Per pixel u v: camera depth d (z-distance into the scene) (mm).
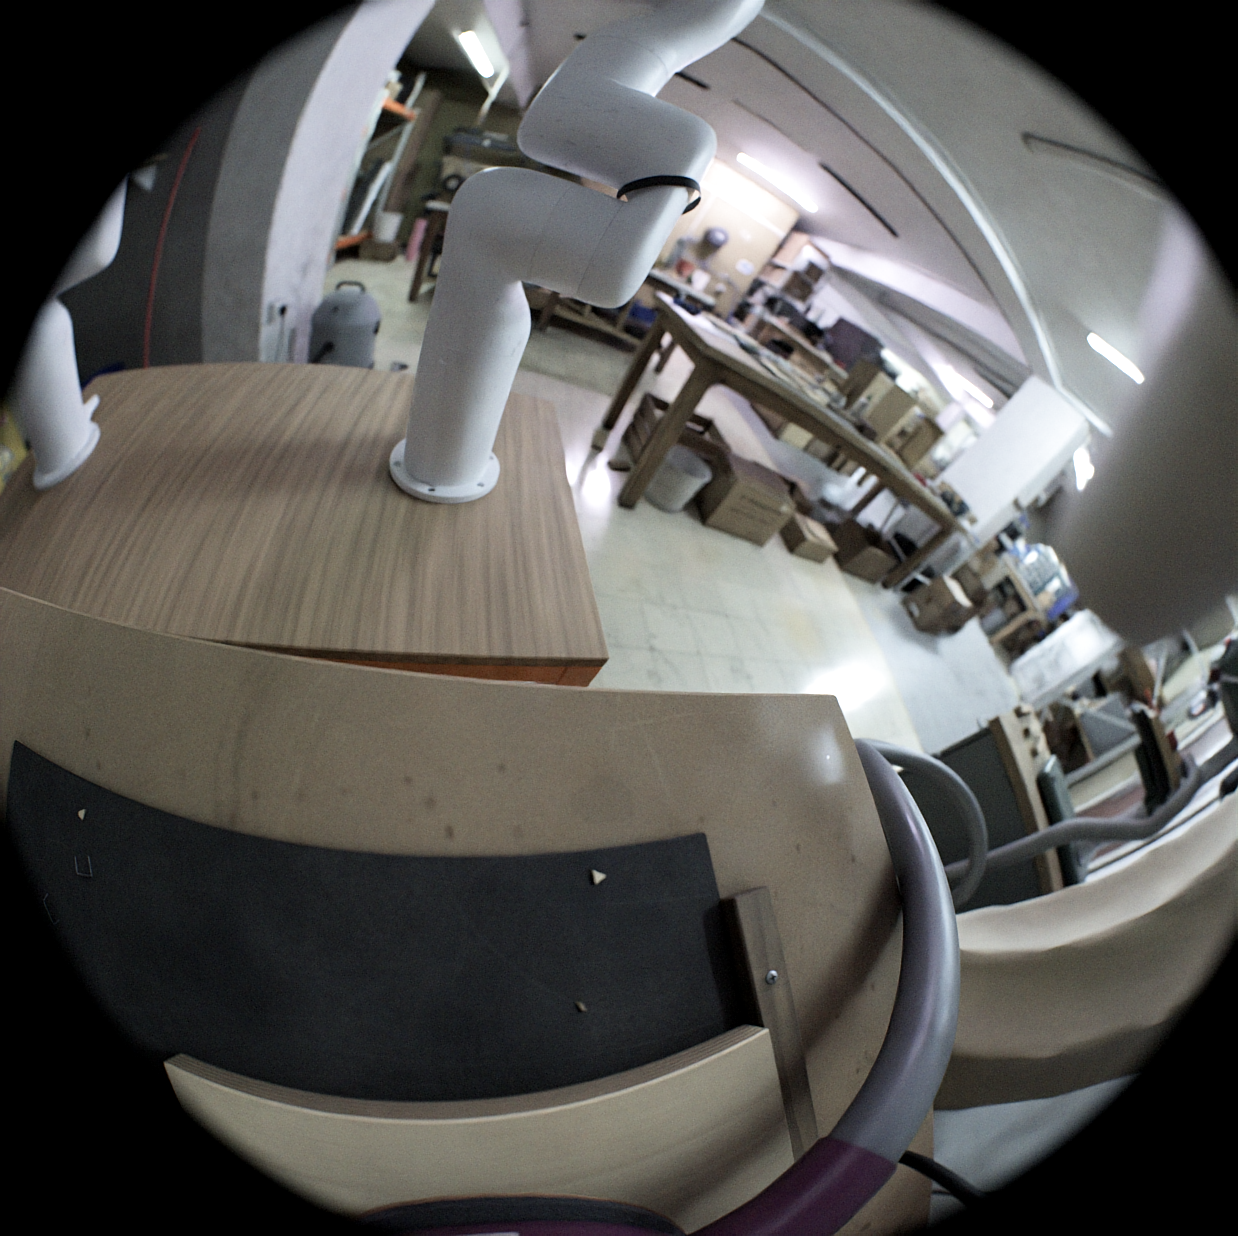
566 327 3123
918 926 130
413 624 288
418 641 283
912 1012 81
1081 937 127
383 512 330
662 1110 64
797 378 1597
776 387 1292
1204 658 1049
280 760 96
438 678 145
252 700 100
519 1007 85
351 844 95
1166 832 326
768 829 172
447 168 2358
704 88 1322
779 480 2072
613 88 122
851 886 170
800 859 169
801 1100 77
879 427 1652
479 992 83
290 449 309
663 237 223
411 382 467
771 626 1756
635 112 138
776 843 169
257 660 108
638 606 1442
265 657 110
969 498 2740
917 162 829
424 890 96
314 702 114
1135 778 763
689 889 135
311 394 364
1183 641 1569
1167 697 1268
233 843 69
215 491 237
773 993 110
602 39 84
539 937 103
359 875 89
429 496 359
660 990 105
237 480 257
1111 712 1311
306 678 116
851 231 3187
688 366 4013
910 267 2940
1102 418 1500
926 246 2207
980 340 2520
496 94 1664
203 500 226
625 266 225
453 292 228
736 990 114
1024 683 3773
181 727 77
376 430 384
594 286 241
